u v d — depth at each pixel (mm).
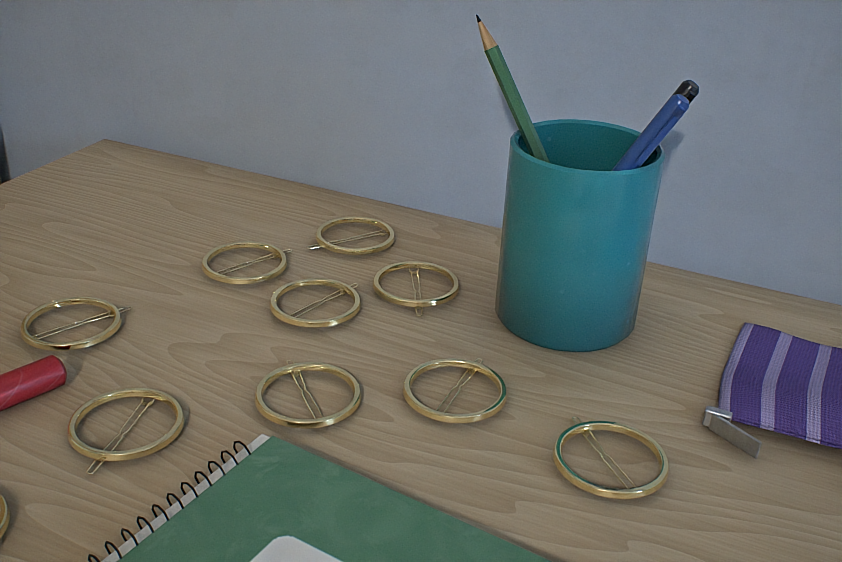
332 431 424
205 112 701
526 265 477
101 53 719
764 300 547
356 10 614
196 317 505
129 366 462
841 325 526
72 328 490
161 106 717
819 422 425
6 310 503
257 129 688
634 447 422
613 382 467
